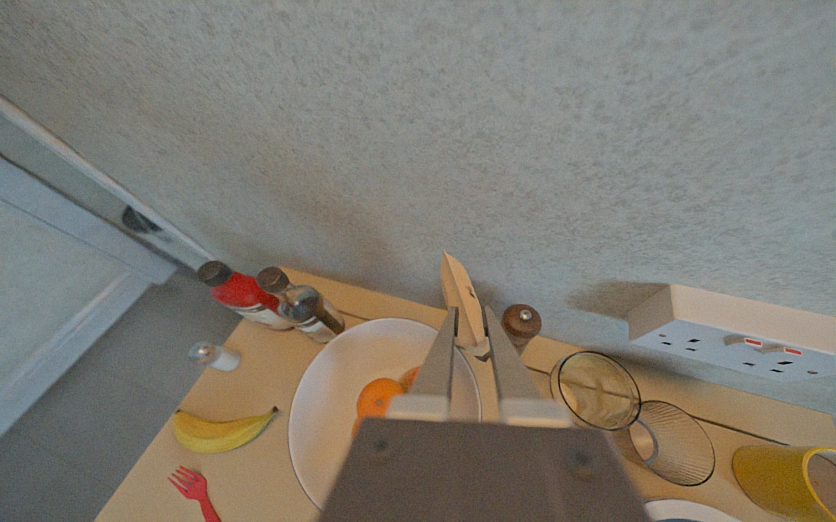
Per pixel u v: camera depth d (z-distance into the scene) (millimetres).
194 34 212
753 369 290
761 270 231
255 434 416
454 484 65
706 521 328
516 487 64
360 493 65
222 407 465
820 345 235
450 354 136
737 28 125
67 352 1284
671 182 193
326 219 386
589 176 208
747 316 254
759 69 134
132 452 1083
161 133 336
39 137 418
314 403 403
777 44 126
